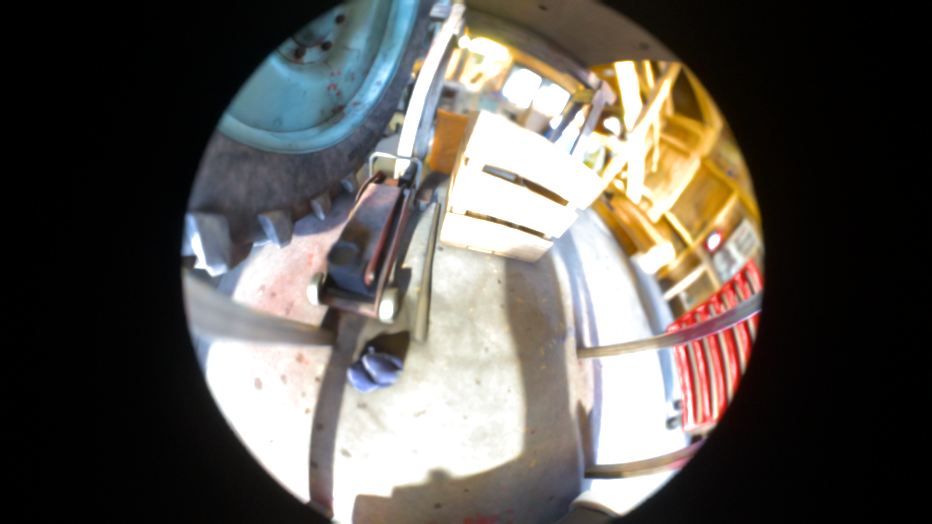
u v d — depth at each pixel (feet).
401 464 0.415
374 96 1.002
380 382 0.681
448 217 1.282
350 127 0.942
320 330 0.570
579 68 0.836
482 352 1.039
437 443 0.575
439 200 1.950
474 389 0.862
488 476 0.466
